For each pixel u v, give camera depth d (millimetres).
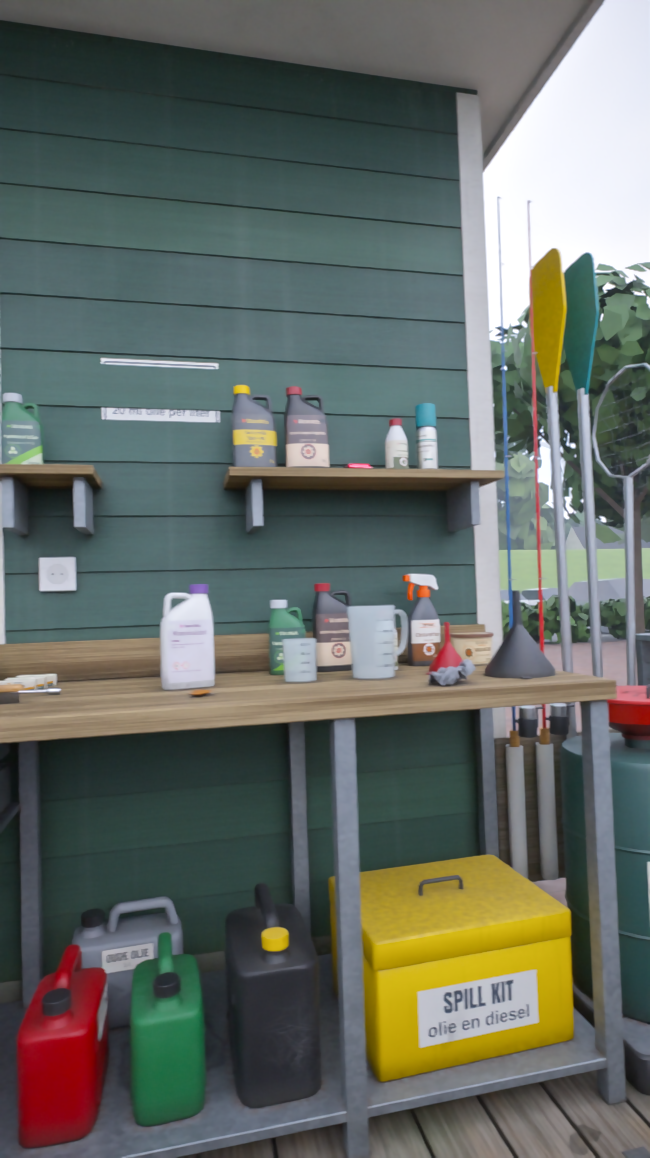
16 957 1646
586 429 2017
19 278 1709
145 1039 1216
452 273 1972
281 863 1797
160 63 1812
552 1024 1400
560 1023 1405
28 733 1123
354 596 1870
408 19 1768
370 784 1861
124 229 1772
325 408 1872
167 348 1783
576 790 1626
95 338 1744
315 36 1811
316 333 1877
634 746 1656
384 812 1864
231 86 1851
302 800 1760
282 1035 1262
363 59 1893
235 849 1774
